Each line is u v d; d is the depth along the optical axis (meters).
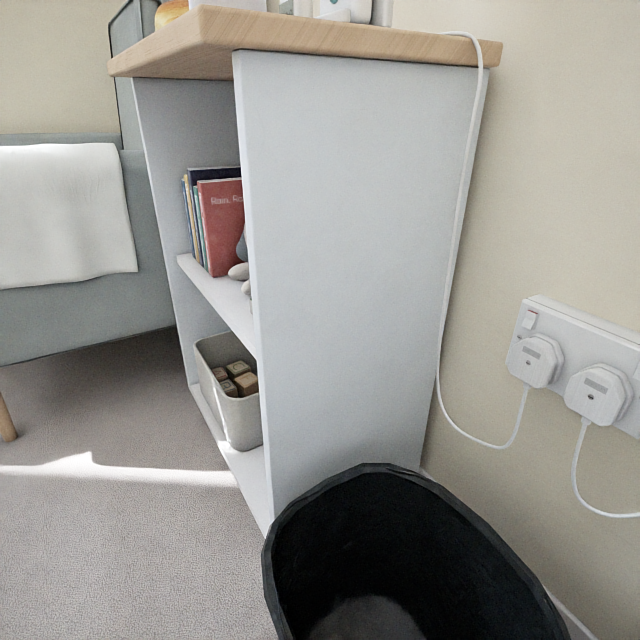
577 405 0.394
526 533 0.565
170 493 0.794
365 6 0.392
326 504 0.515
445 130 0.427
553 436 0.491
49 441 0.912
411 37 0.349
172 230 0.788
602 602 0.489
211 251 0.684
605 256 0.394
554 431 0.488
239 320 0.571
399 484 0.526
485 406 0.574
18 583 0.643
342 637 0.581
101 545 0.700
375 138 0.386
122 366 1.173
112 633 0.584
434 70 0.389
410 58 0.358
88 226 0.765
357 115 0.366
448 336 0.603
